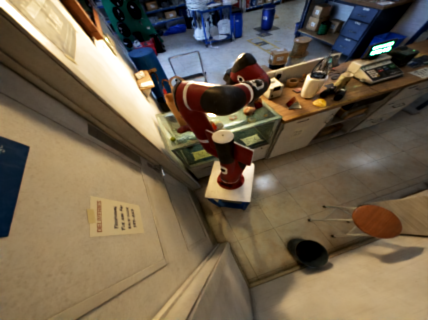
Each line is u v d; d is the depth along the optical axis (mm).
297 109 1242
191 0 3248
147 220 589
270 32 4129
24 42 349
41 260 243
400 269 906
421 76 1303
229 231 1640
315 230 1565
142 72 1600
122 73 1151
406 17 2457
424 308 624
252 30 4312
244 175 1088
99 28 903
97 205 403
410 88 1363
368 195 1693
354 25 2631
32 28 360
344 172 1860
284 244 1528
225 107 412
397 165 1840
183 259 695
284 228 1603
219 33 3817
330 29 3313
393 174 1788
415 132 2056
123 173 607
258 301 1079
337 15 3228
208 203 1823
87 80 488
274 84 1246
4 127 295
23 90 379
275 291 1132
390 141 2021
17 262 218
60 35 501
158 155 951
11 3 357
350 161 1928
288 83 1373
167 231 694
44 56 381
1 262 205
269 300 1046
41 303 219
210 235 1470
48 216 285
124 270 376
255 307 1021
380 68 1305
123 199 520
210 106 420
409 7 2384
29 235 246
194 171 1626
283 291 1096
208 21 4128
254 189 1858
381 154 1936
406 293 726
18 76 387
